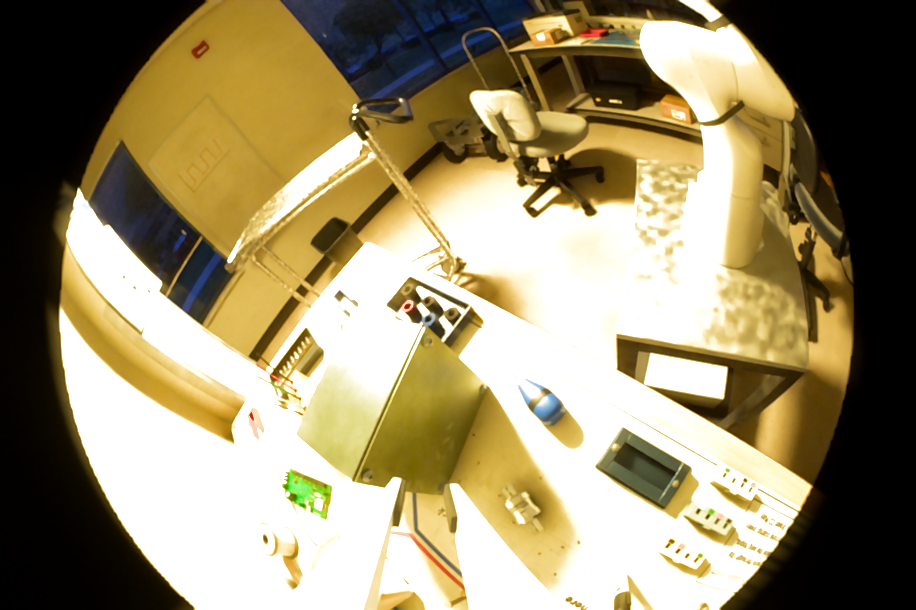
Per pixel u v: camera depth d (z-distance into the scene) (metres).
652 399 0.288
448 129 2.694
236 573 0.244
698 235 0.411
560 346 0.375
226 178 1.618
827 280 0.575
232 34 0.986
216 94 1.237
